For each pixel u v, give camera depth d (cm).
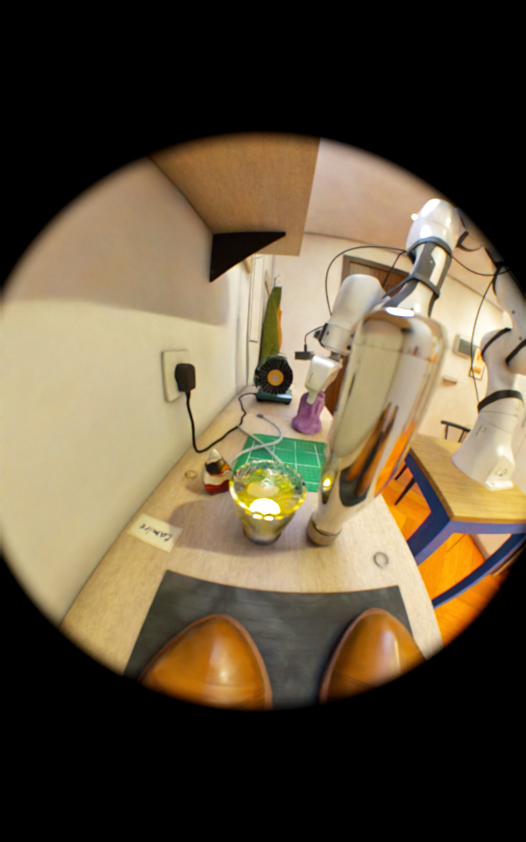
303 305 173.1
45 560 7.4
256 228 27.7
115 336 15.7
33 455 8.4
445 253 16.3
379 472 11.8
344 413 12.7
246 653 7.5
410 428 10.1
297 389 212.9
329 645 9.2
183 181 12.8
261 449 39.3
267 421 54.5
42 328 7.7
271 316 130.3
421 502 125.9
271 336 134.8
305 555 18.7
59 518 10.2
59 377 10.4
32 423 8.3
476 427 29.2
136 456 21.9
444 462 34.9
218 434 44.7
